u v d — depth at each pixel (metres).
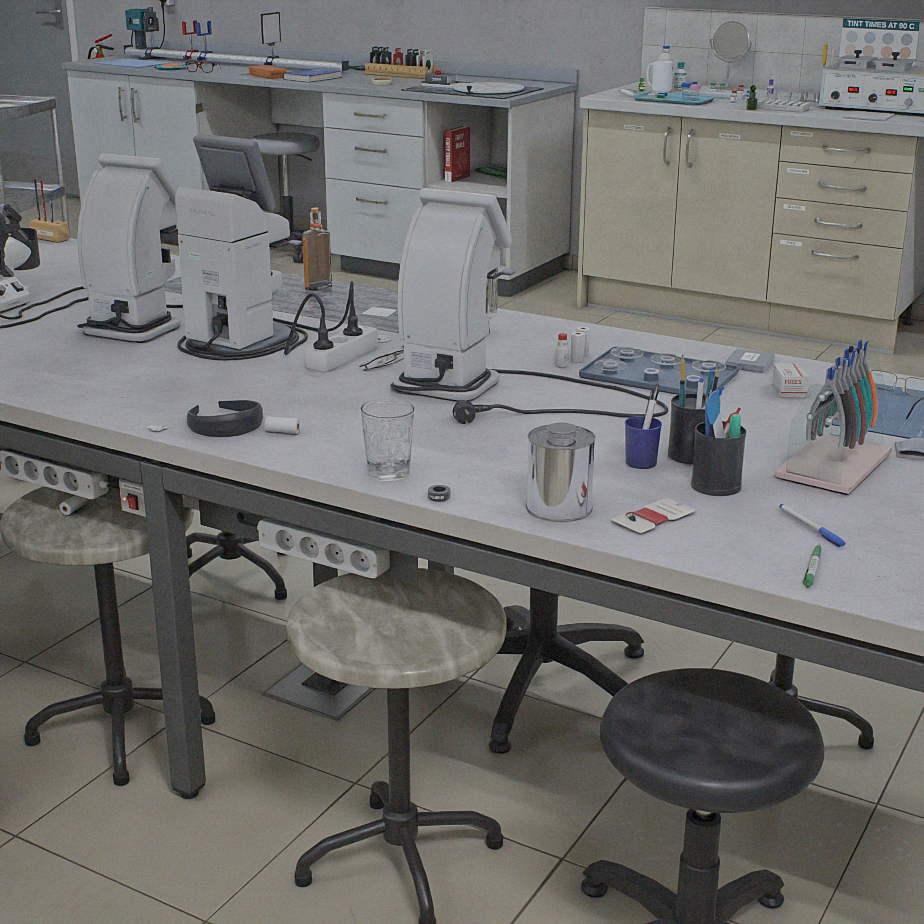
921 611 1.815
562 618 3.344
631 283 5.723
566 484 2.045
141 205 2.807
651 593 1.963
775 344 5.378
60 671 3.110
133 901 2.404
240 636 3.258
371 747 2.839
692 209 5.411
